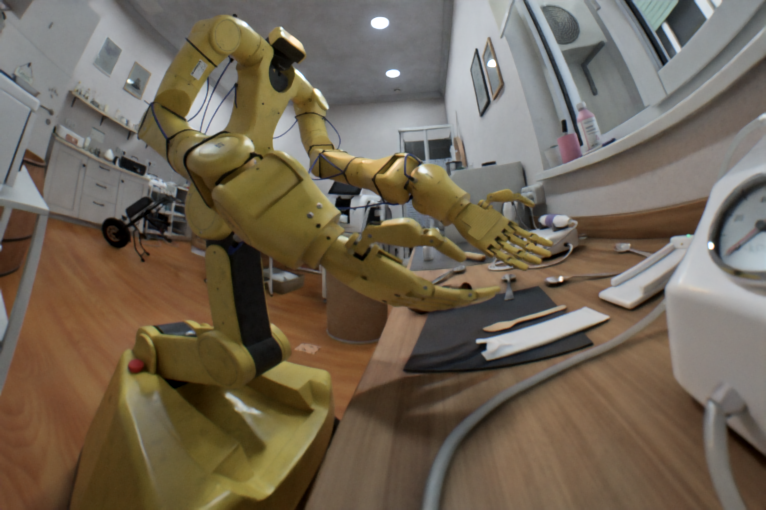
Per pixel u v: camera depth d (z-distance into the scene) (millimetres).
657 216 198
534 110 883
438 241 161
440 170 452
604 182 403
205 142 256
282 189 211
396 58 3446
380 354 116
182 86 432
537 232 451
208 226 374
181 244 1887
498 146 1286
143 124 339
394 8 2667
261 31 2926
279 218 180
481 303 221
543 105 888
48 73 760
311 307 1227
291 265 158
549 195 666
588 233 387
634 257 166
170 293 692
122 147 1942
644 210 244
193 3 2484
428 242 162
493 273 354
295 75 790
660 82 342
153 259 1075
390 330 172
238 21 590
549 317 126
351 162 585
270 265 1538
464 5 1972
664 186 219
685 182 173
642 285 80
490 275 345
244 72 645
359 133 4111
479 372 69
